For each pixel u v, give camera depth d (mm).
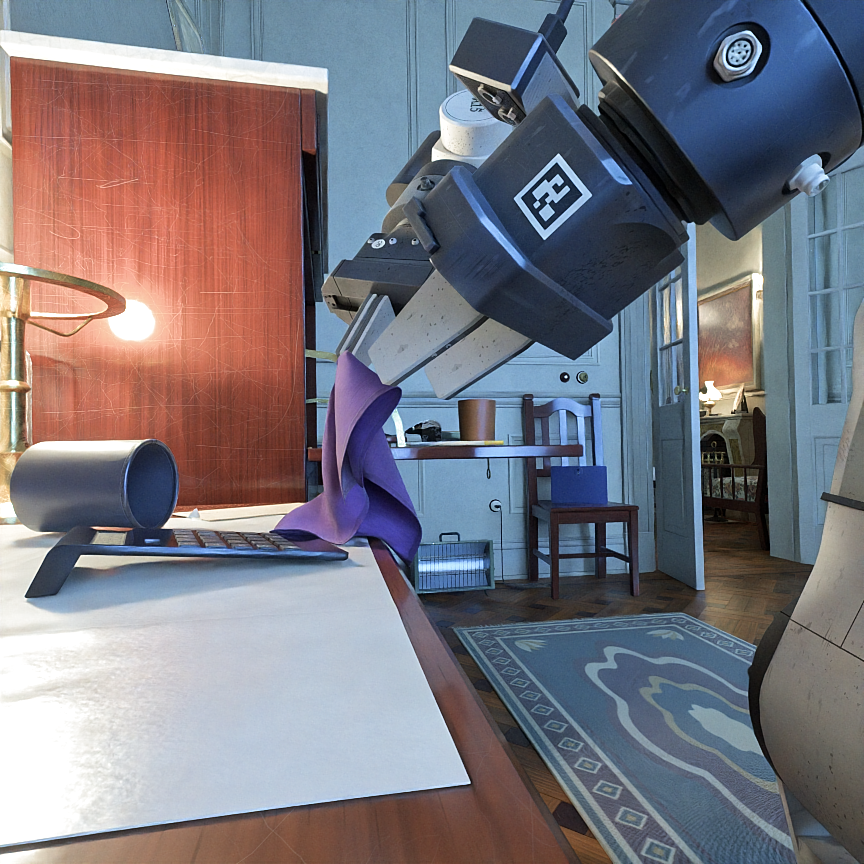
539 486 3326
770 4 159
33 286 852
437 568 2987
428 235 196
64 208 863
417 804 113
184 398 885
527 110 238
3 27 930
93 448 482
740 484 4352
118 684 173
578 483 3006
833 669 269
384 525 442
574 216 189
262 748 134
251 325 906
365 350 431
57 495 466
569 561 3327
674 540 3193
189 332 889
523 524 3303
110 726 147
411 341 247
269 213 915
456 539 3231
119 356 871
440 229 197
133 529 362
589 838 1105
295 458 913
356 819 109
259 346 907
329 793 116
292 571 327
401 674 176
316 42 3161
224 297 900
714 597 2817
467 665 1974
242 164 910
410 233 466
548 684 1791
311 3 3162
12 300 652
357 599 265
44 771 127
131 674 181
